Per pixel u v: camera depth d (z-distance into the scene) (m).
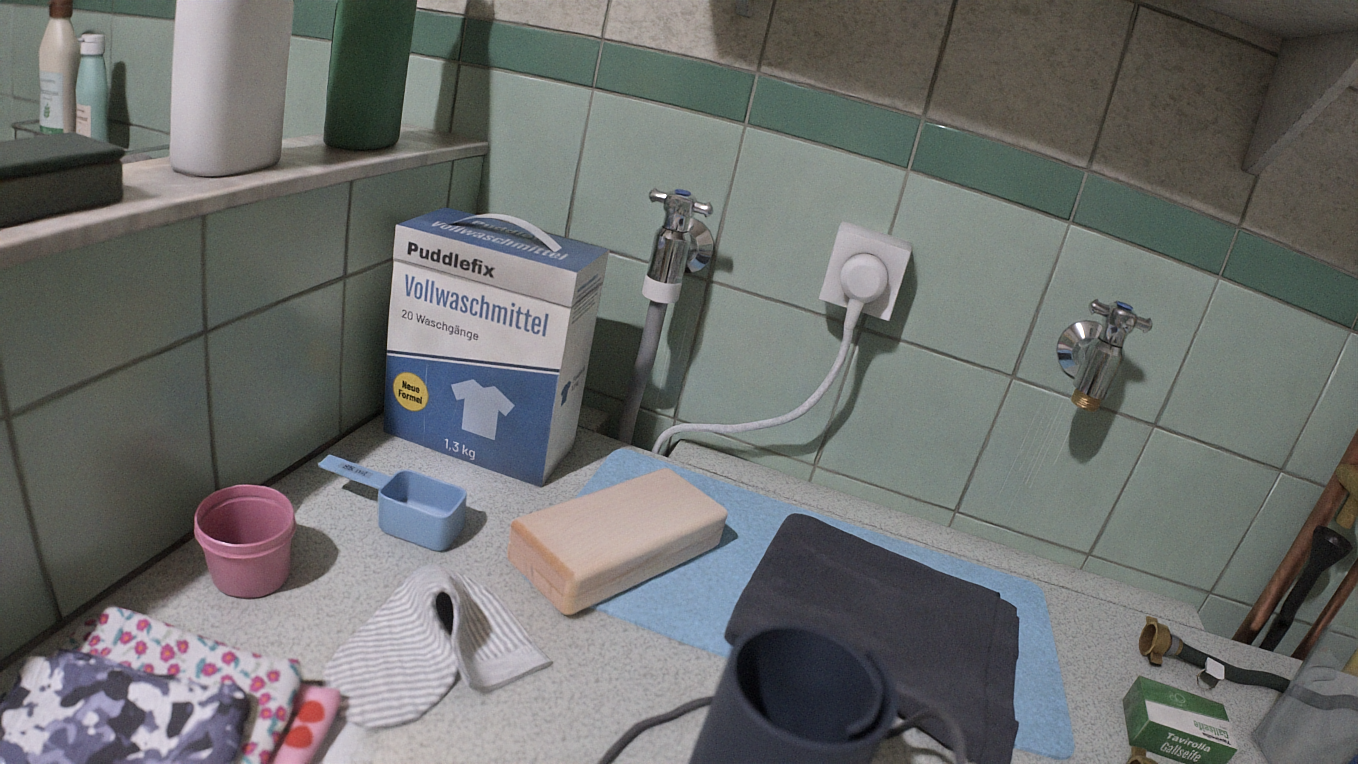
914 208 0.651
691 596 0.567
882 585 0.610
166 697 0.342
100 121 0.845
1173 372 0.621
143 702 0.337
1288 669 0.598
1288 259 0.554
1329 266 0.543
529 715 0.437
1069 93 0.576
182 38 0.415
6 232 0.310
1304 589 0.578
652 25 0.665
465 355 0.633
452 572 0.523
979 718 0.483
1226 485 0.635
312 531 0.539
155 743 0.321
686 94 0.678
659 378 0.784
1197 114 0.544
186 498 0.485
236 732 0.335
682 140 0.694
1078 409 0.662
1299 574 0.634
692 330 0.756
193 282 0.441
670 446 0.808
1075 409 0.662
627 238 0.744
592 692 0.466
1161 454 0.648
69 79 0.835
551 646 0.495
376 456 0.648
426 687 0.431
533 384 0.627
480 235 0.620
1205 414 0.622
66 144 0.357
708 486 0.716
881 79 0.622
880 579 0.618
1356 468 0.551
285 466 0.593
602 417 0.804
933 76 0.609
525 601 0.530
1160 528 0.670
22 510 0.349
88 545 0.403
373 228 0.618
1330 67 0.420
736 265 0.720
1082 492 0.685
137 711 0.333
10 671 0.346
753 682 0.377
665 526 0.575
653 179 0.716
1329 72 0.420
